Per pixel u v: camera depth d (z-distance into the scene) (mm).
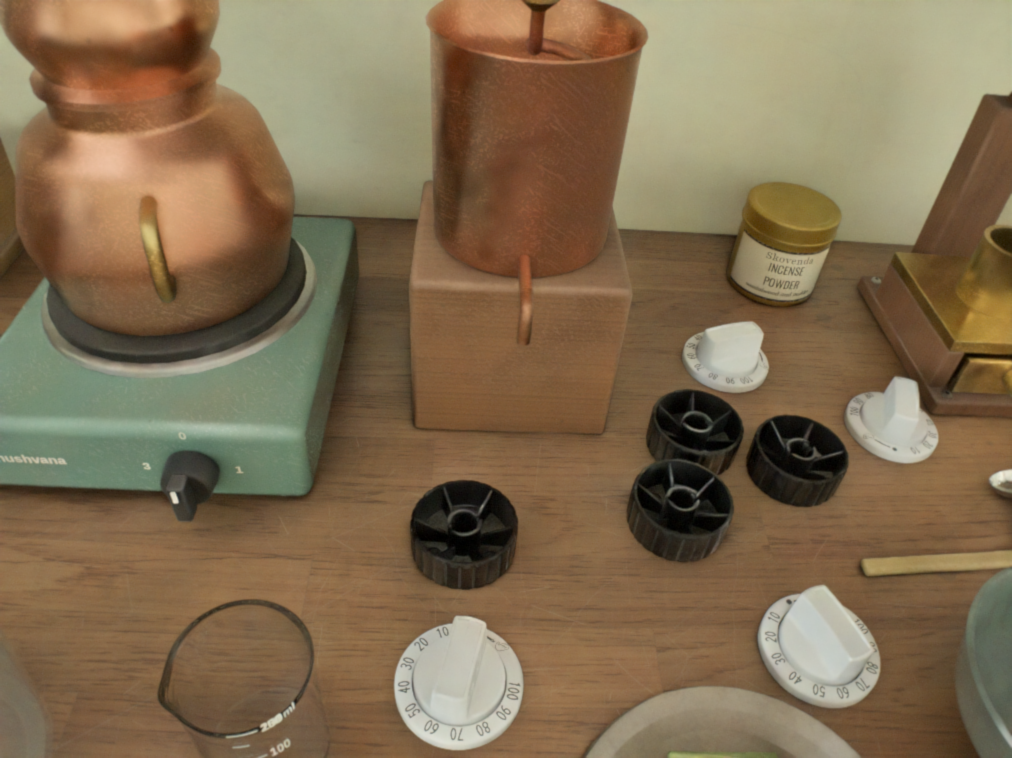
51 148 362
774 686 369
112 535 410
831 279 635
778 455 477
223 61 574
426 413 470
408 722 341
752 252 584
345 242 523
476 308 417
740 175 643
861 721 358
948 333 502
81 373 412
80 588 385
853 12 553
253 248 405
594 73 340
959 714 362
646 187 651
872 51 572
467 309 417
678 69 582
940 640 392
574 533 430
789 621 382
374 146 623
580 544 425
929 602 409
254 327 431
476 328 426
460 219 400
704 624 392
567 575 410
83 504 423
